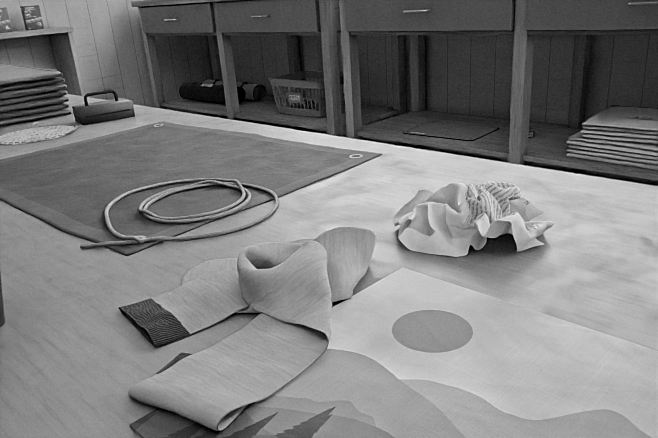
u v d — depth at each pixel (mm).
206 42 4412
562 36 2600
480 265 552
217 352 442
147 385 399
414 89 3153
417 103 3167
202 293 528
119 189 856
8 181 938
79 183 899
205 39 4401
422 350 428
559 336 432
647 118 2098
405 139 2661
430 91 3173
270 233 661
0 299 488
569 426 346
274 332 462
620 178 2607
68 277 591
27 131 1305
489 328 448
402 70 3209
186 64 4333
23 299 553
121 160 1013
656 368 390
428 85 3170
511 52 2787
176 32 3601
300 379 406
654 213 637
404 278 534
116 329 490
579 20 1948
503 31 2172
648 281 502
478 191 602
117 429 374
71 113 1507
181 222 703
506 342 430
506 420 354
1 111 1391
